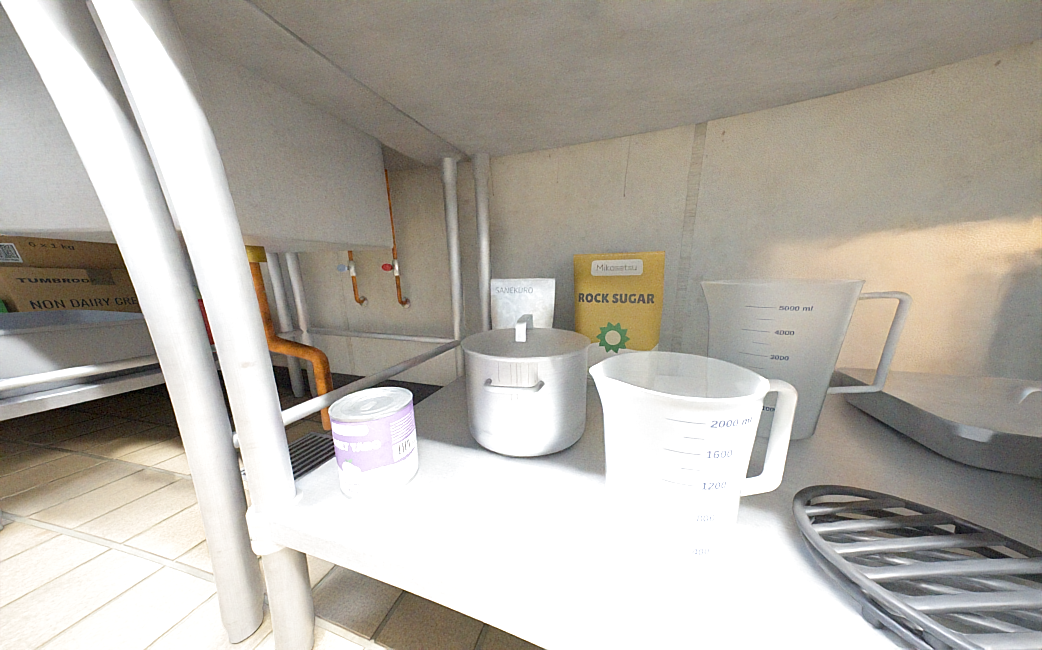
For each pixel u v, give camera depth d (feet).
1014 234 2.098
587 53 1.603
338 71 1.733
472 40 1.500
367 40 1.510
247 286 1.148
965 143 2.077
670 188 2.578
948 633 0.809
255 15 1.417
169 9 0.997
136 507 2.513
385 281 3.769
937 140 2.102
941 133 2.093
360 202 2.421
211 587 1.859
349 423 1.261
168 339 1.249
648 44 1.565
